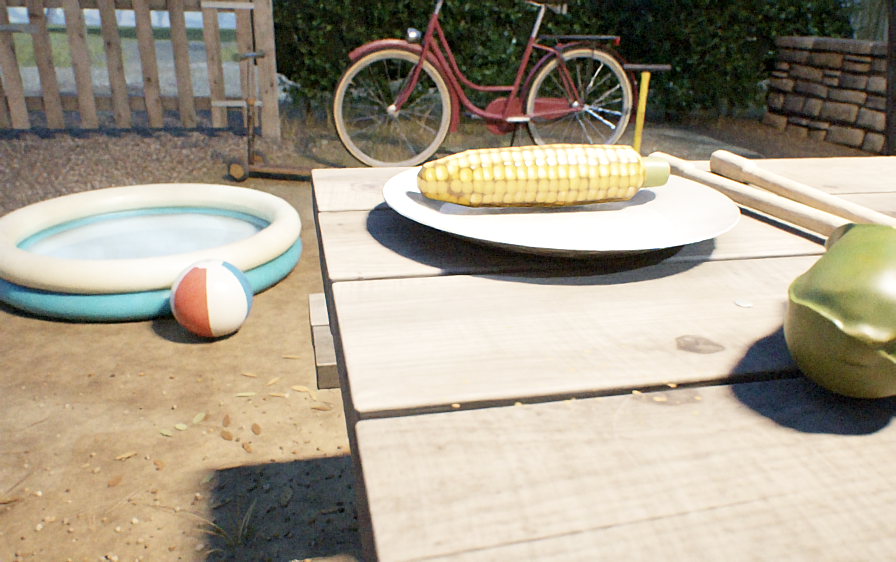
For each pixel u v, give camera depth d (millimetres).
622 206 545
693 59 5807
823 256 301
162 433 1533
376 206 543
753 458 248
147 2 4289
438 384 290
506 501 223
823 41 5250
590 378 298
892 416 276
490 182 500
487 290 387
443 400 281
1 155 4090
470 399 283
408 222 504
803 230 512
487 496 225
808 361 274
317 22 5149
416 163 3964
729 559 201
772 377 313
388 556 199
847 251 286
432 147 3957
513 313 359
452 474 235
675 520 216
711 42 5568
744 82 5946
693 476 237
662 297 385
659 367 309
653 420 269
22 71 8420
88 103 4427
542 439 255
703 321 356
